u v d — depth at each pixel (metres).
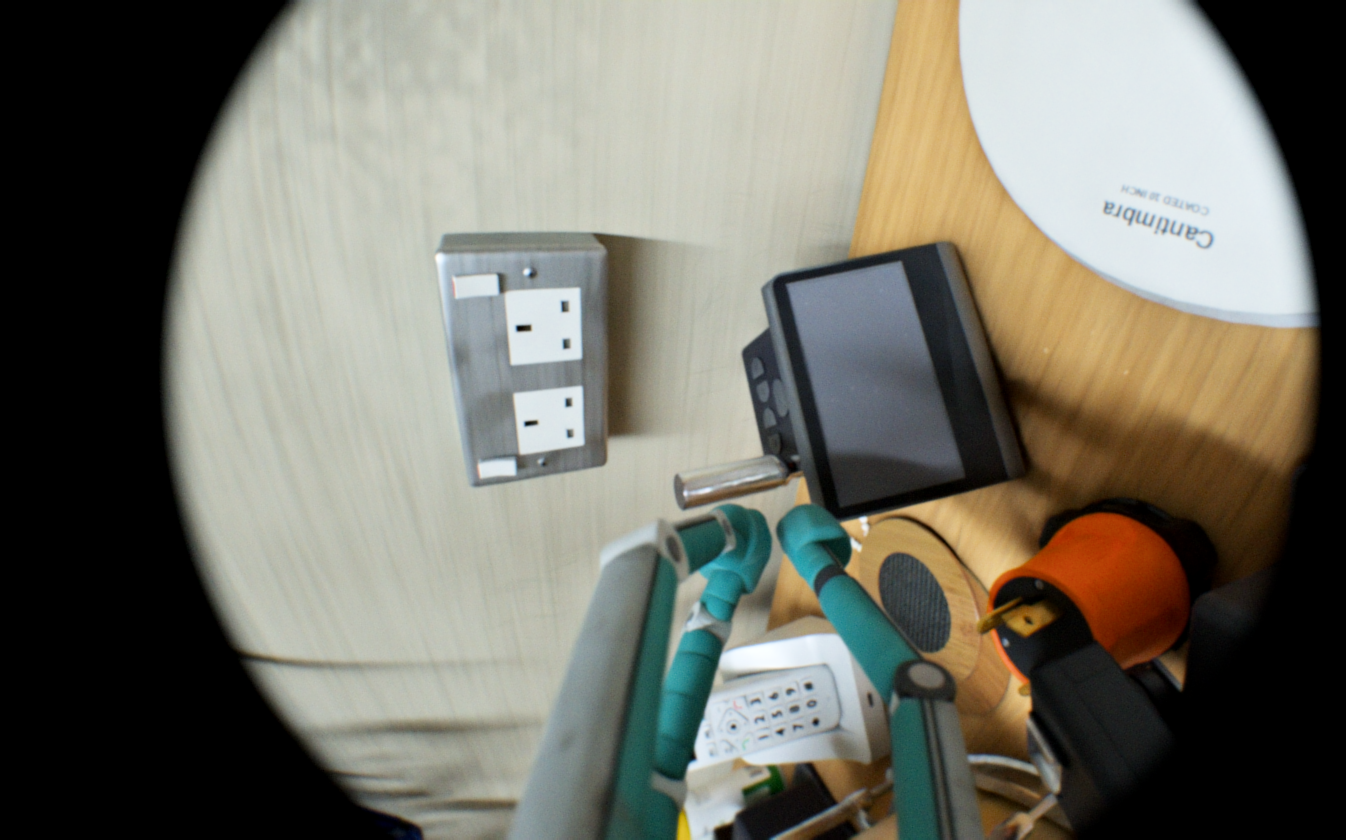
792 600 0.490
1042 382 0.239
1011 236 0.247
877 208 0.333
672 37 0.271
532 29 0.240
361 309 0.264
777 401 0.282
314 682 0.355
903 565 0.332
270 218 0.224
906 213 0.310
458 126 0.246
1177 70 0.150
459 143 0.250
